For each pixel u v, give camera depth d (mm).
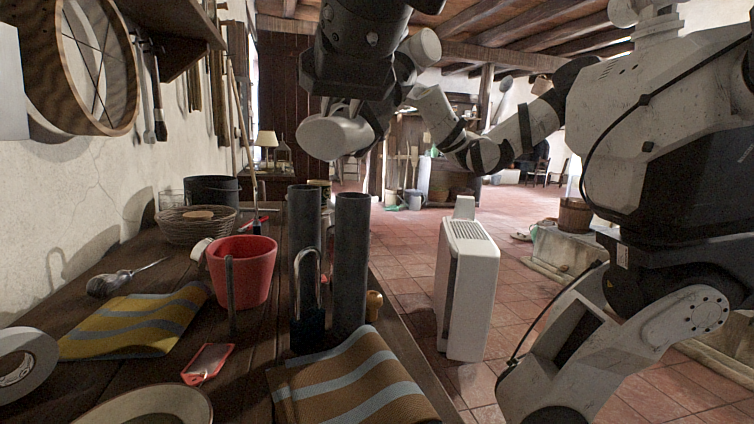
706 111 383
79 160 591
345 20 281
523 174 8957
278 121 3768
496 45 5719
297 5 4403
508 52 5276
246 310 492
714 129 391
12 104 388
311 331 408
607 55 5406
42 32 428
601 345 540
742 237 502
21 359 368
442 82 7845
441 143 696
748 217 451
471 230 1731
